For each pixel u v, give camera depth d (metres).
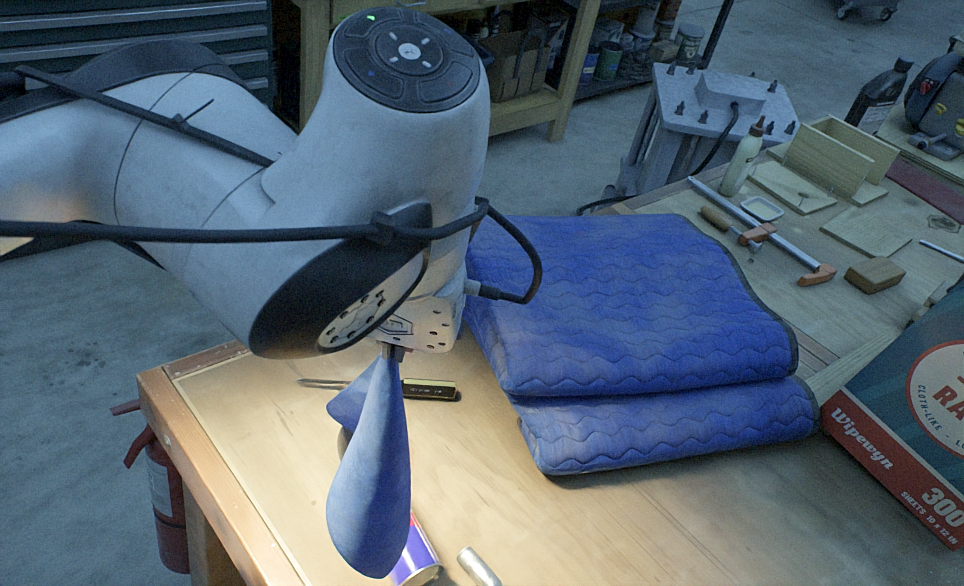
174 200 0.373
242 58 2.738
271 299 0.361
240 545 1.081
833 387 1.445
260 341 0.377
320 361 1.337
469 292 0.566
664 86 2.628
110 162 0.381
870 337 1.636
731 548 1.197
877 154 2.068
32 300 2.628
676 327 1.339
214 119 0.383
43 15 2.327
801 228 1.910
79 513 2.105
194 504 1.401
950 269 1.872
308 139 0.365
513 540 1.142
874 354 1.534
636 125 4.282
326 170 0.363
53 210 0.380
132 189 0.381
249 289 0.363
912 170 2.212
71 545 2.039
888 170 2.190
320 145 0.363
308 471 1.171
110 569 2.008
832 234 1.896
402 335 0.606
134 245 0.432
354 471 0.772
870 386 1.275
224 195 0.368
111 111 0.377
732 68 5.046
